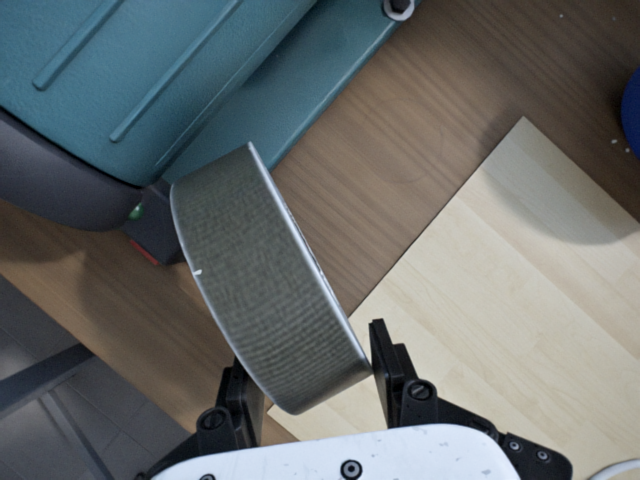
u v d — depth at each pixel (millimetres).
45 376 473
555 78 282
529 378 283
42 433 1135
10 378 427
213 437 129
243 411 145
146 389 274
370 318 278
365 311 278
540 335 283
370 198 278
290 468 100
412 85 278
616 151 285
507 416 283
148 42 149
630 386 287
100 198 170
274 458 103
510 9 280
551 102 282
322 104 259
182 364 275
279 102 257
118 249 272
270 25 184
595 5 283
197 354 275
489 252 281
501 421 283
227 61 177
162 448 1150
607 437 287
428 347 280
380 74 277
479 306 281
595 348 285
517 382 283
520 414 284
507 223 281
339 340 150
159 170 196
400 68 278
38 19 133
